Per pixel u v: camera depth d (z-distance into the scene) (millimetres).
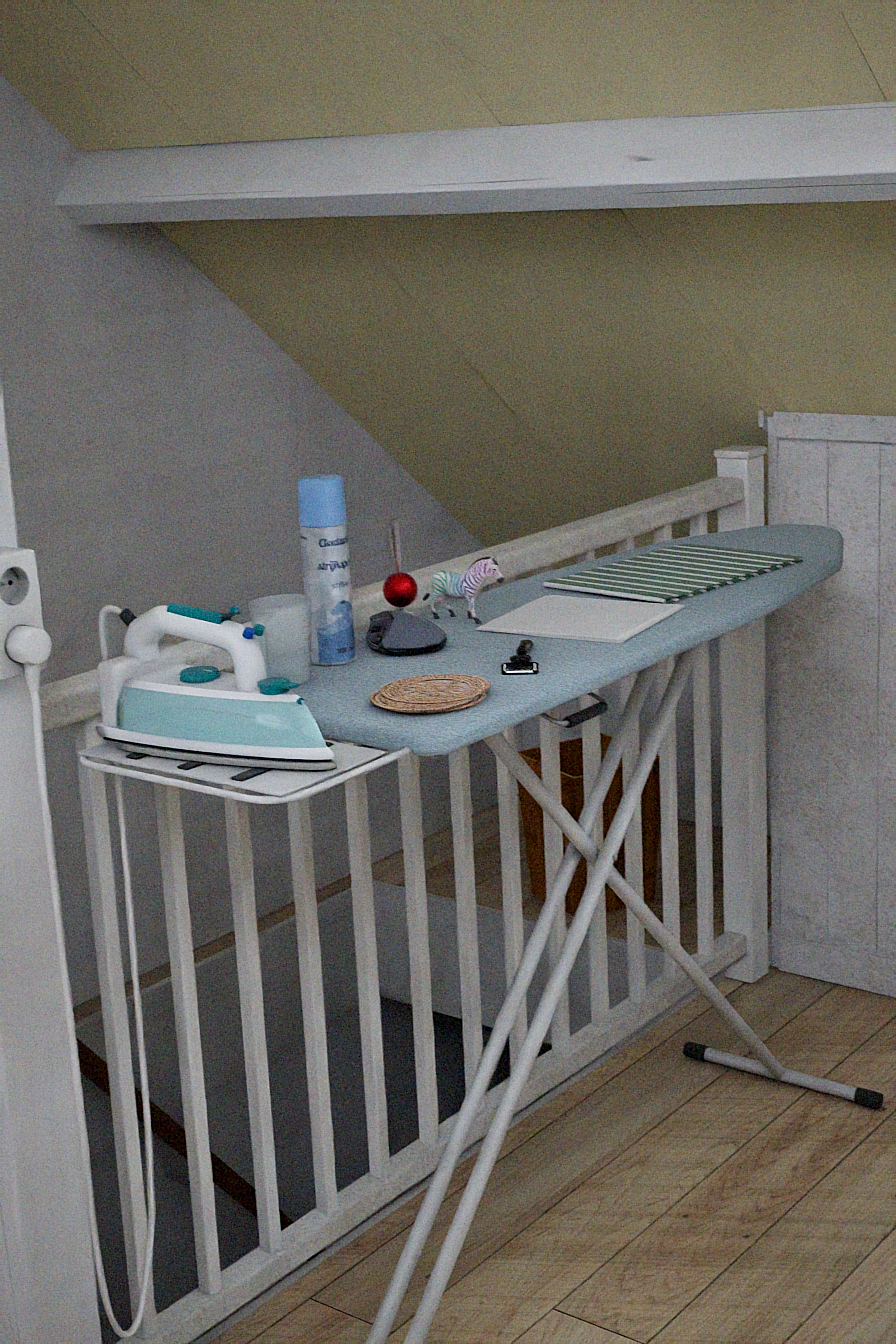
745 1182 2857
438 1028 4413
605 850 2594
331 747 2022
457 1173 2921
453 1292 2618
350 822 2601
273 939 3893
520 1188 2871
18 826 2057
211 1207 2447
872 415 3215
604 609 2507
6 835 2045
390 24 2682
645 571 2703
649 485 3786
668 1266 2653
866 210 2688
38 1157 2136
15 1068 2094
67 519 3424
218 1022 3791
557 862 2993
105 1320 3665
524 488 4023
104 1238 3637
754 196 2554
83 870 3552
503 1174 2913
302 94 2927
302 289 3535
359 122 2942
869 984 3468
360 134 2972
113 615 3537
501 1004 3969
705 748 3324
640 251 2996
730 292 3014
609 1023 3178
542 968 3880
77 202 3288
